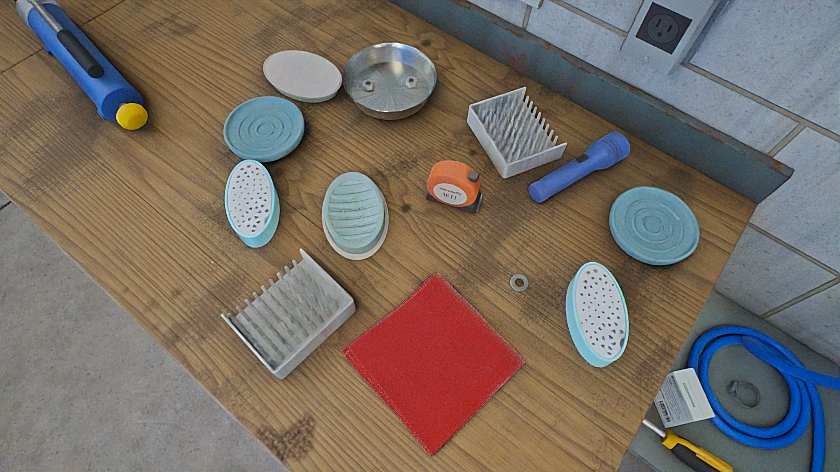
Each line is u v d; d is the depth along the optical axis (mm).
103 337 1482
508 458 546
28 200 692
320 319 593
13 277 1568
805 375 609
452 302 619
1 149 733
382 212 671
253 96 794
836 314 791
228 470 1317
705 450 747
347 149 747
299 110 745
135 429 1361
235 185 675
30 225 1659
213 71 819
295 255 659
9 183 705
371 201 687
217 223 680
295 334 598
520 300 635
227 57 835
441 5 835
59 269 1585
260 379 581
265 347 590
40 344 1468
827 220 686
